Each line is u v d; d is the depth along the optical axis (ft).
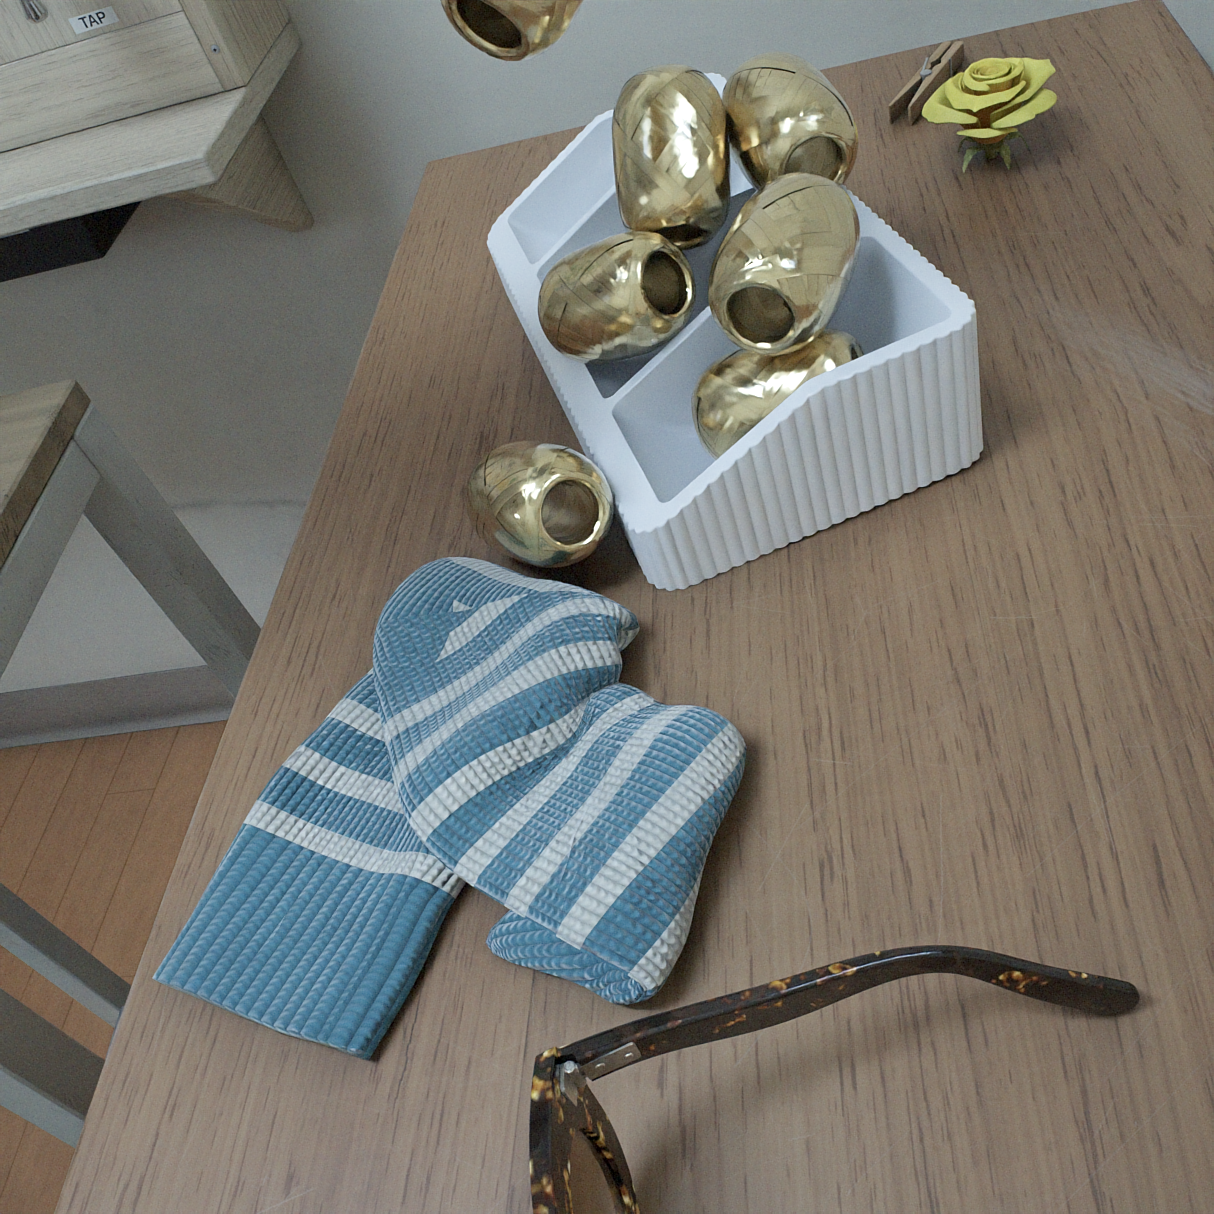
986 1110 0.888
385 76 3.159
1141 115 1.795
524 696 1.168
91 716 5.425
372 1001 1.055
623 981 1.001
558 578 1.418
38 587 1.792
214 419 4.079
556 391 1.628
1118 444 1.330
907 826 1.067
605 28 3.036
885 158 1.903
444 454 1.658
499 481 1.316
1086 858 1.004
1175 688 1.095
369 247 3.545
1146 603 1.170
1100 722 1.091
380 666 1.295
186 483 4.313
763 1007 0.842
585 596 1.277
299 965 1.098
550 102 3.187
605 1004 1.025
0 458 1.837
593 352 1.452
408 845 1.147
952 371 1.256
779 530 1.331
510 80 3.149
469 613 1.307
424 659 1.286
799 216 1.219
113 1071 1.106
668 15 3.004
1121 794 1.036
